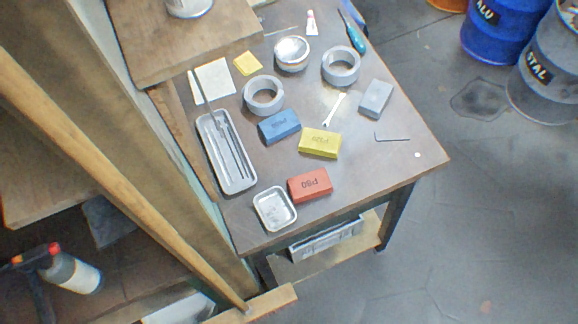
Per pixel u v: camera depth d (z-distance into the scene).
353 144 1.193
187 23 0.563
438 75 2.333
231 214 1.129
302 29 1.383
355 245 1.802
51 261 0.870
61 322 1.018
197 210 0.744
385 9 2.560
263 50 1.357
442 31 2.461
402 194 1.346
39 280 1.066
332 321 1.831
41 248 0.832
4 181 0.664
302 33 1.376
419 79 2.330
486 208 1.998
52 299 1.043
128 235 1.101
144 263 1.067
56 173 0.664
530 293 1.825
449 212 2.001
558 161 2.074
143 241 1.092
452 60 2.369
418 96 2.284
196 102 1.283
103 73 0.417
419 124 1.207
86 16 0.424
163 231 0.598
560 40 1.773
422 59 2.385
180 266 1.058
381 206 2.036
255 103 1.219
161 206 0.680
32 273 1.064
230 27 0.555
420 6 2.552
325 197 1.132
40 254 0.827
